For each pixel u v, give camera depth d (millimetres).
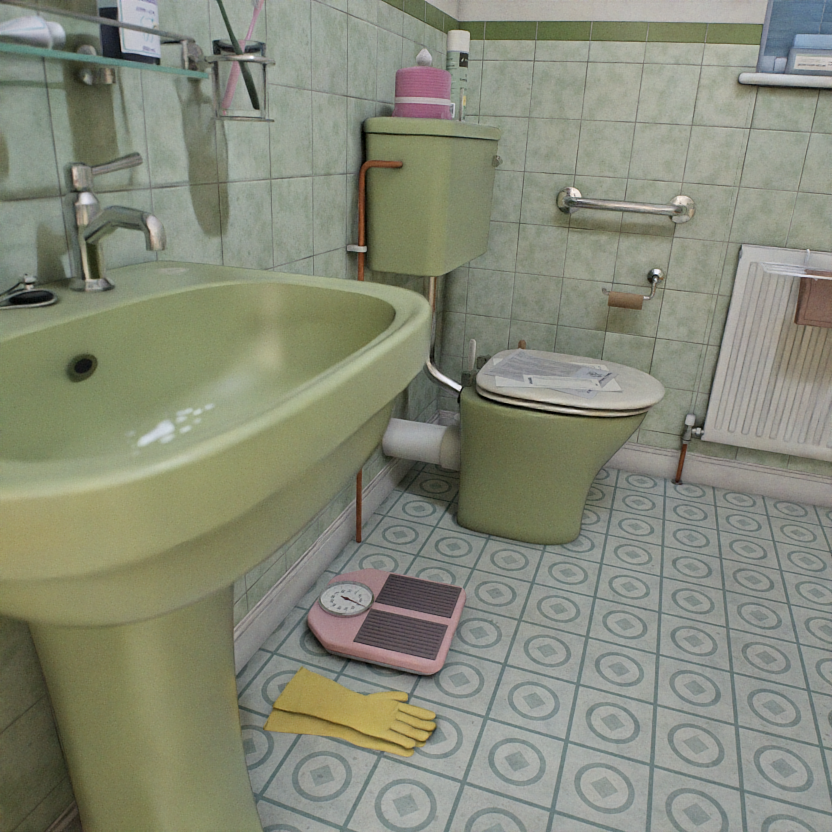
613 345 2101
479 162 1620
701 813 1063
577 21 1817
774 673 1366
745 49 1709
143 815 751
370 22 1396
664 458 2164
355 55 1360
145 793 734
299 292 814
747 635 1475
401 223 1468
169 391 753
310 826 1020
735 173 1819
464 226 1600
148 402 726
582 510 1786
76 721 726
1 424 561
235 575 469
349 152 1411
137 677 661
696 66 1760
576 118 1906
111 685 673
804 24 1695
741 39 1704
